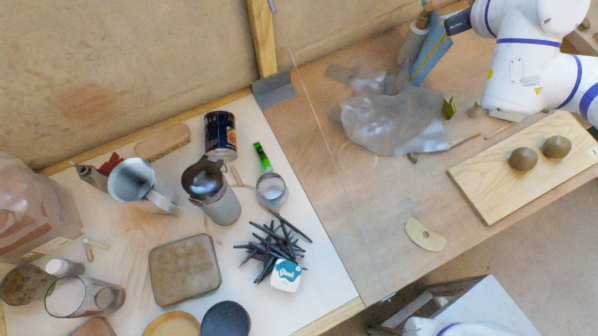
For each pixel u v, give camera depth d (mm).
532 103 593
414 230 853
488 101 628
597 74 571
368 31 1086
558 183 893
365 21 1037
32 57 655
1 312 782
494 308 948
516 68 586
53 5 595
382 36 1111
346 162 933
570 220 1644
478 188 886
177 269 796
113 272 816
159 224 863
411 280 812
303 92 1023
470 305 951
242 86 1026
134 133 968
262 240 812
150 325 750
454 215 876
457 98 1017
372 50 1088
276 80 991
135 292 799
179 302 787
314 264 826
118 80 796
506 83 599
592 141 942
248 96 1017
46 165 927
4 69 650
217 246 842
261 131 970
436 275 1542
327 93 1022
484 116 993
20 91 704
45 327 769
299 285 807
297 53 1016
